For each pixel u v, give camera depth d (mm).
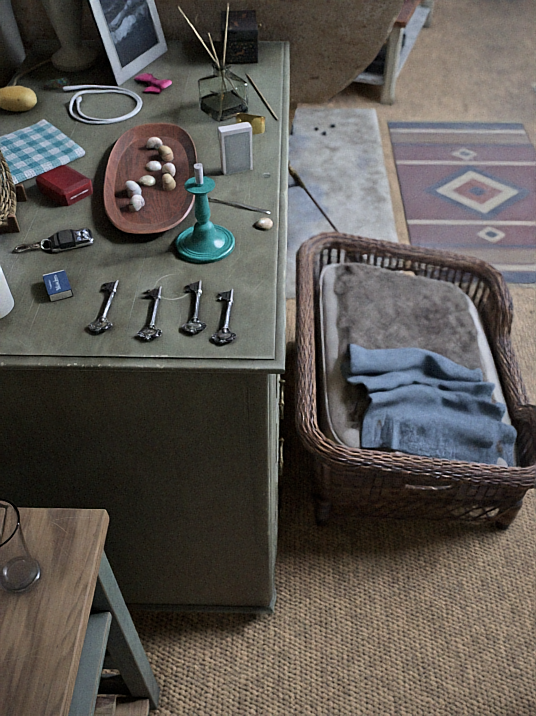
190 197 1222
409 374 1774
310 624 1679
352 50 1786
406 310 1944
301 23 1736
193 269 1109
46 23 1757
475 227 2796
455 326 1954
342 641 1651
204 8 1712
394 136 3305
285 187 1281
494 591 1736
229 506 1273
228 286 1080
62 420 1085
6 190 1219
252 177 1297
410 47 3744
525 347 2330
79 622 887
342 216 2827
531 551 1811
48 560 946
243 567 1462
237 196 1253
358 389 1672
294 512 1894
